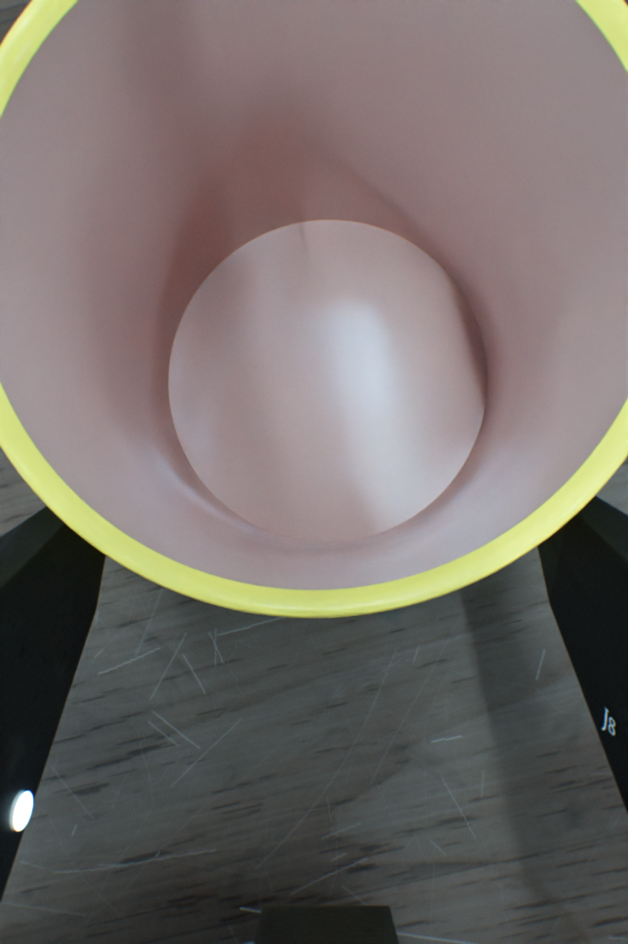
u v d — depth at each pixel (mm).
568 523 110
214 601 85
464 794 181
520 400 140
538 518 84
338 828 182
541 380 128
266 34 111
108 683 187
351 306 174
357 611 84
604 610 102
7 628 95
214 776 185
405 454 172
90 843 186
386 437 172
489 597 182
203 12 104
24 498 190
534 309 135
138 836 185
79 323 121
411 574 87
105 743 187
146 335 159
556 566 116
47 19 90
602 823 179
